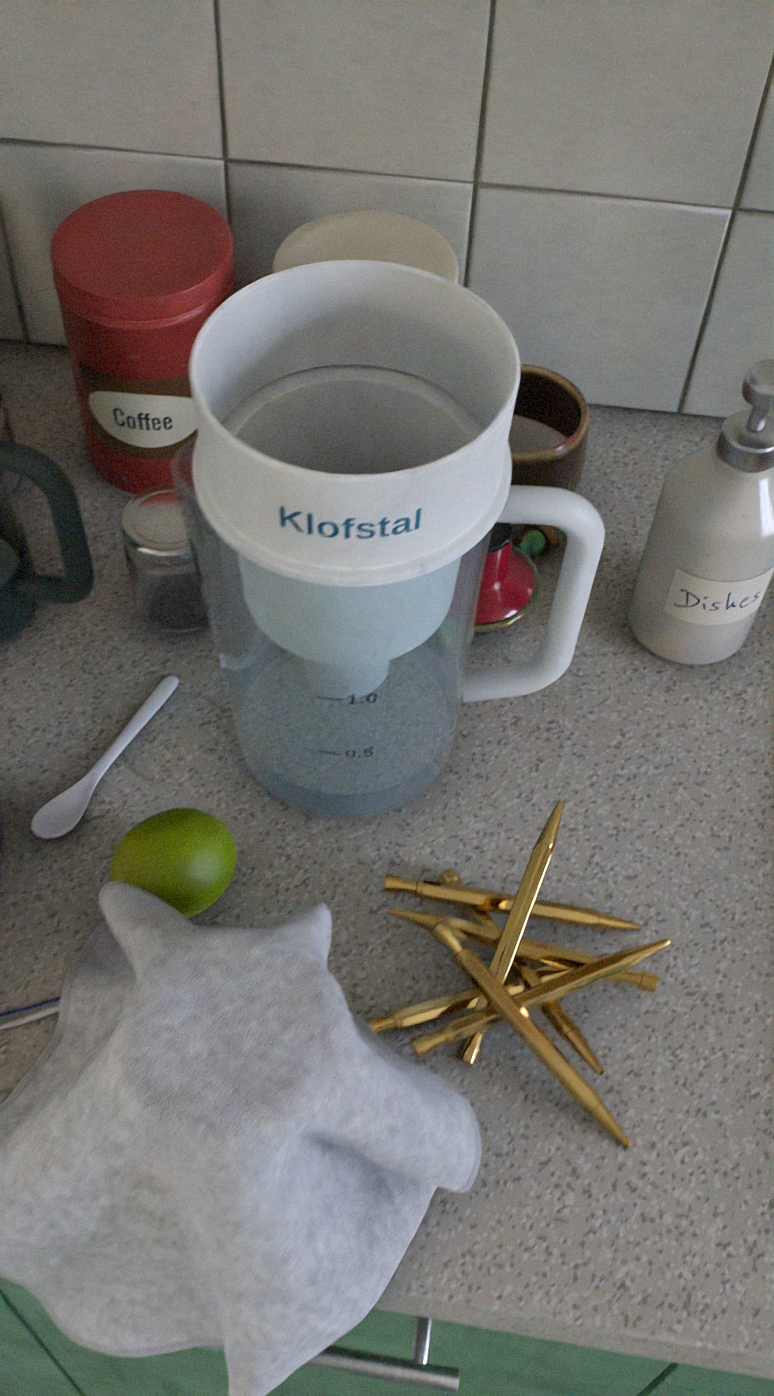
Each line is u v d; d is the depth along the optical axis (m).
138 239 0.778
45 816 0.734
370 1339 0.795
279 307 0.600
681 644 0.781
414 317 0.607
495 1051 0.667
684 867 0.723
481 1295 0.605
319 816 0.743
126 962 0.684
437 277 0.586
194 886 0.669
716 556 0.719
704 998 0.682
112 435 0.837
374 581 0.565
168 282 0.757
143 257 0.769
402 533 0.551
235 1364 0.599
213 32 0.750
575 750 0.766
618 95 0.741
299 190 0.822
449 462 0.527
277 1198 0.545
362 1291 0.583
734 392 0.889
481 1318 0.619
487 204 0.809
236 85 0.773
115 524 0.864
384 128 0.780
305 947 0.571
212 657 0.804
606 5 0.702
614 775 0.756
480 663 0.800
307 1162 0.589
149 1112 0.532
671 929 0.703
